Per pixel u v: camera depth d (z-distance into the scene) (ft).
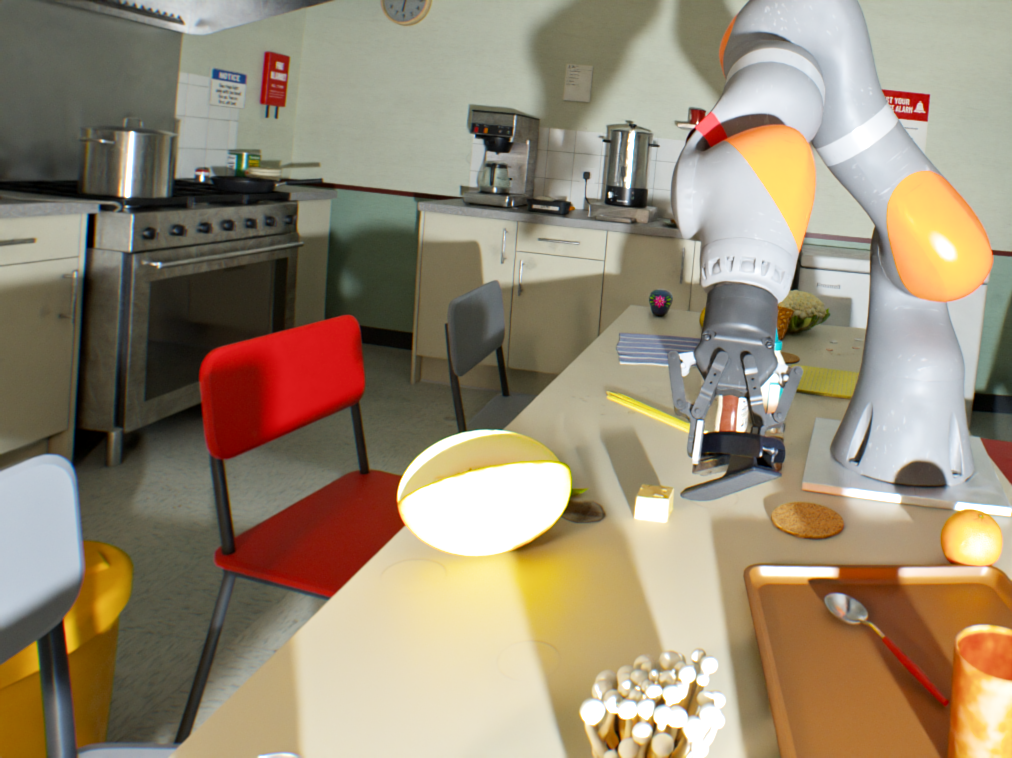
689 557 2.780
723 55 3.553
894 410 3.676
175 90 10.265
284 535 4.102
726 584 2.609
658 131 13.189
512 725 1.789
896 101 13.035
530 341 11.373
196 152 10.804
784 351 6.405
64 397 7.026
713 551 2.846
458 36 13.234
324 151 13.327
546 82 13.215
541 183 13.226
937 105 13.080
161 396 7.670
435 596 2.305
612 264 11.324
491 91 13.239
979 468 3.863
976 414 12.940
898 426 3.649
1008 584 2.637
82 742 3.584
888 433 3.657
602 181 13.202
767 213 2.498
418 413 10.214
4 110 7.846
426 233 11.378
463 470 2.667
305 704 1.765
